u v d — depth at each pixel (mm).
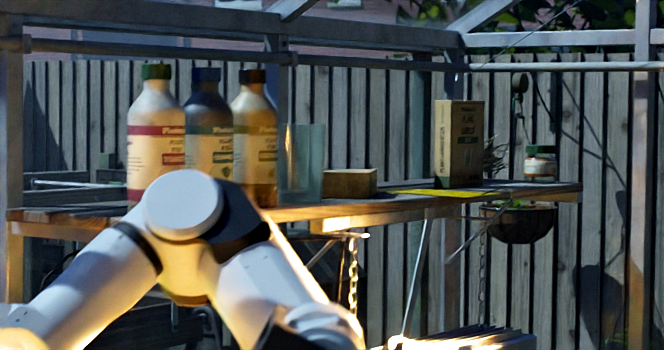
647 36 2503
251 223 1276
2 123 1814
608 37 2551
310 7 2263
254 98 1846
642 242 2524
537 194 2413
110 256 1281
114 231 1300
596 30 2566
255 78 1849
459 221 2775
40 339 1237
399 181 2544
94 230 1722
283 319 927
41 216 1753
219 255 1266
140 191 1688
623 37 2533
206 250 1284
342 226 1941
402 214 2067
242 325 1244
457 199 2188
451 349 2032
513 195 2341
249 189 1838
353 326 977
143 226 1292
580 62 2556
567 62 2573
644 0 2504
